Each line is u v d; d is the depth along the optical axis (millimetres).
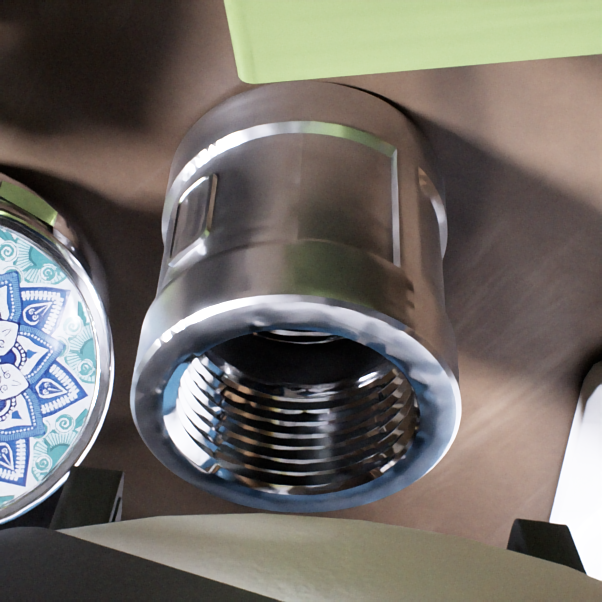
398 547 63
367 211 155
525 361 209
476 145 178
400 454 158
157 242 193
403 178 162
